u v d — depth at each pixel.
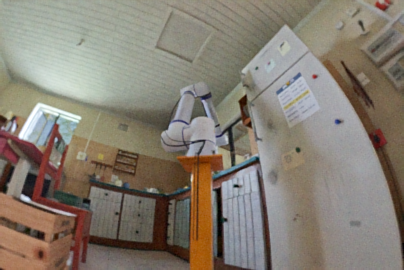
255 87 1.192
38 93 2.395
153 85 2.593
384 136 0.693
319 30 1.357
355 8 0.900
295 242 0.564
